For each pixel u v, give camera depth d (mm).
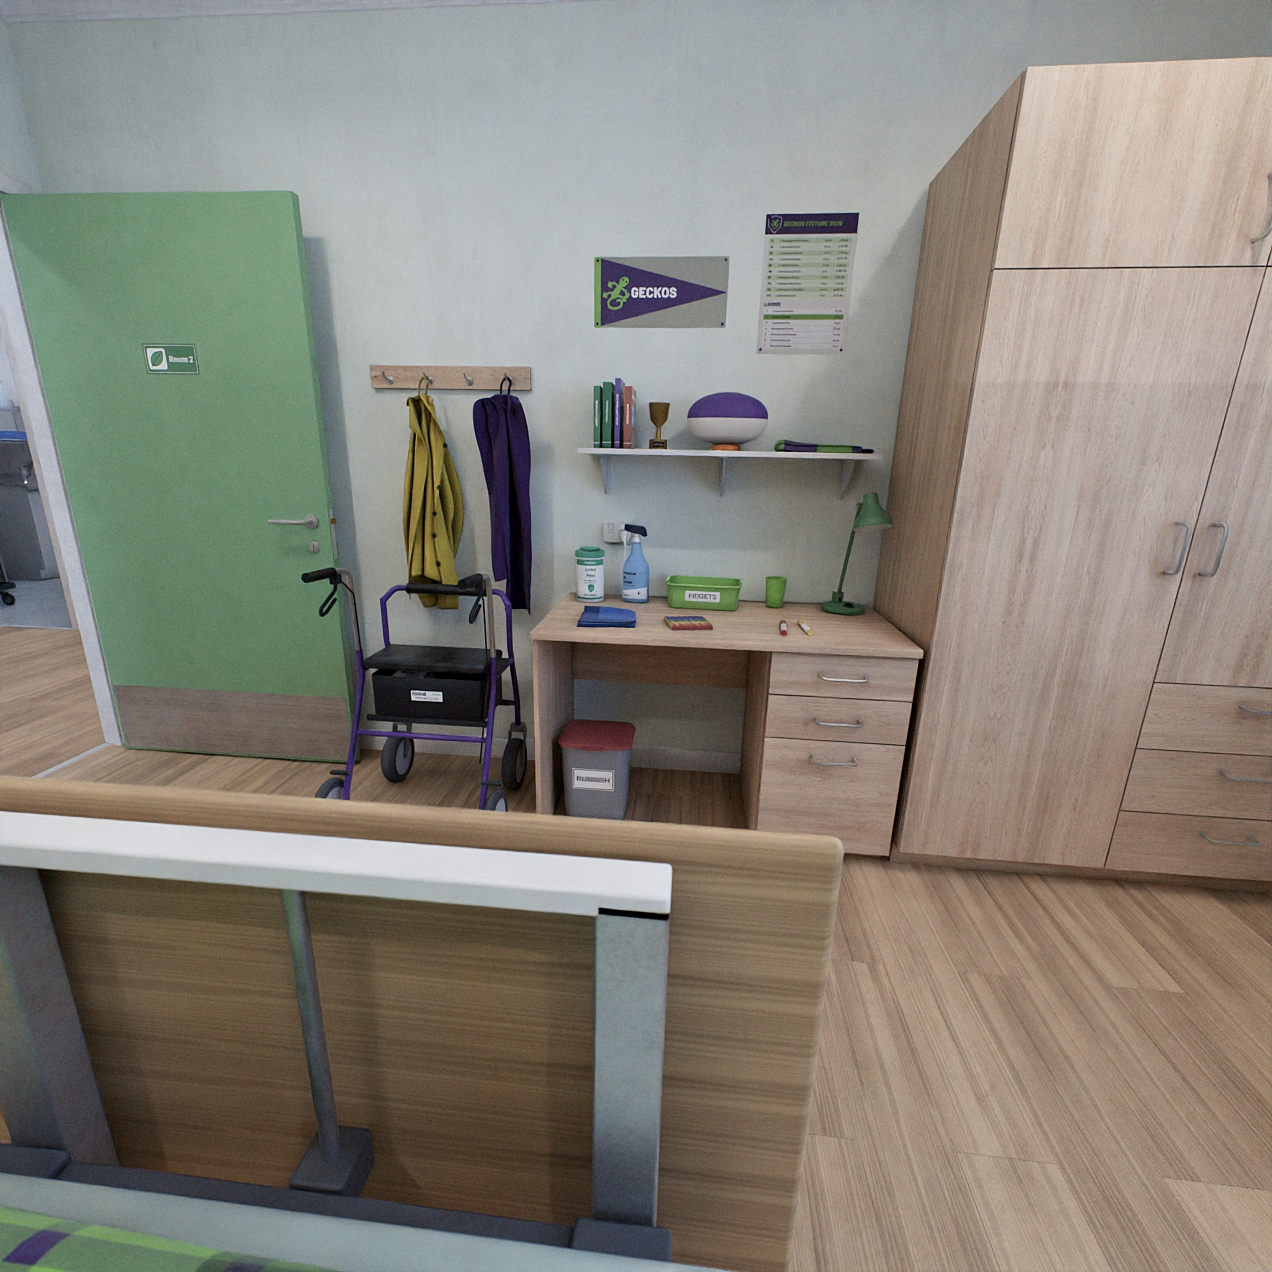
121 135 2159
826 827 1950
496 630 2518
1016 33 1844
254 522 2319
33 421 2347
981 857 1904
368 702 2665
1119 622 1676
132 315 2157
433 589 2235
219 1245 511
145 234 2081
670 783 2474
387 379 2248
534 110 2017
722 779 2515
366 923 586
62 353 2218
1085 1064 1341
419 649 2209
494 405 2187
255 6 2007
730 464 2253
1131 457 1565
